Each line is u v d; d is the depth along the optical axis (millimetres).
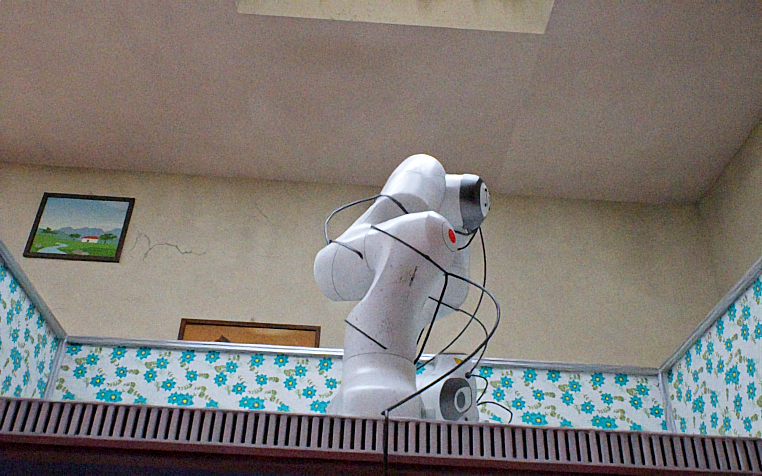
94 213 3590
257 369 2308
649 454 864
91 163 3719
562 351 3333
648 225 3734
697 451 869
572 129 3369
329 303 3403
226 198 3689
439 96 3226
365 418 870
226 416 867
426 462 868
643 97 3182
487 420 1541
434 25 2907
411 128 3407
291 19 2903
